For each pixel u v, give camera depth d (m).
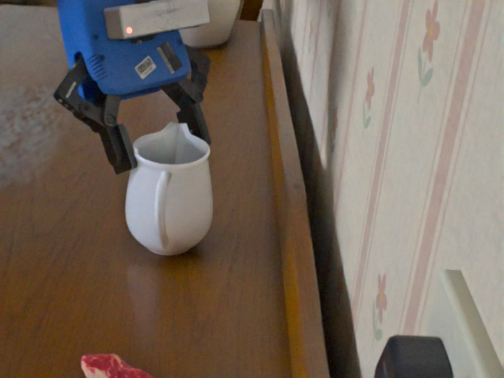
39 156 0.890
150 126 0.978
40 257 0.723
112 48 0.692
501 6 0.319
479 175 0.334
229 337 0.646
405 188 0.459
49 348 0.620
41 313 0.656
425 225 0.413
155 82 0.717
